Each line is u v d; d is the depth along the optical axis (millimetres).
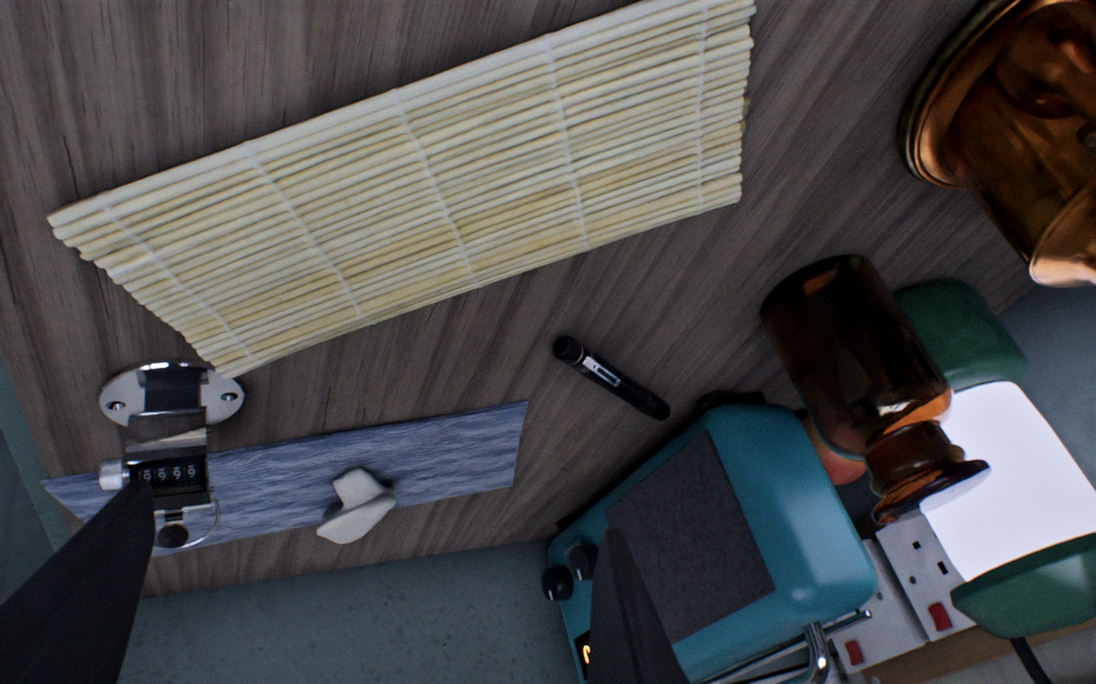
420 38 234
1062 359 507
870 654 601
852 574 452
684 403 522
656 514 527
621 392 447
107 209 243
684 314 420
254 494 455
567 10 240
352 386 389
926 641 584
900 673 616
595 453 554
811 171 343
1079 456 499
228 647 559
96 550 102
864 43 286
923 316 448
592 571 571
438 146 260
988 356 431
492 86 244
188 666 543
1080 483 406
